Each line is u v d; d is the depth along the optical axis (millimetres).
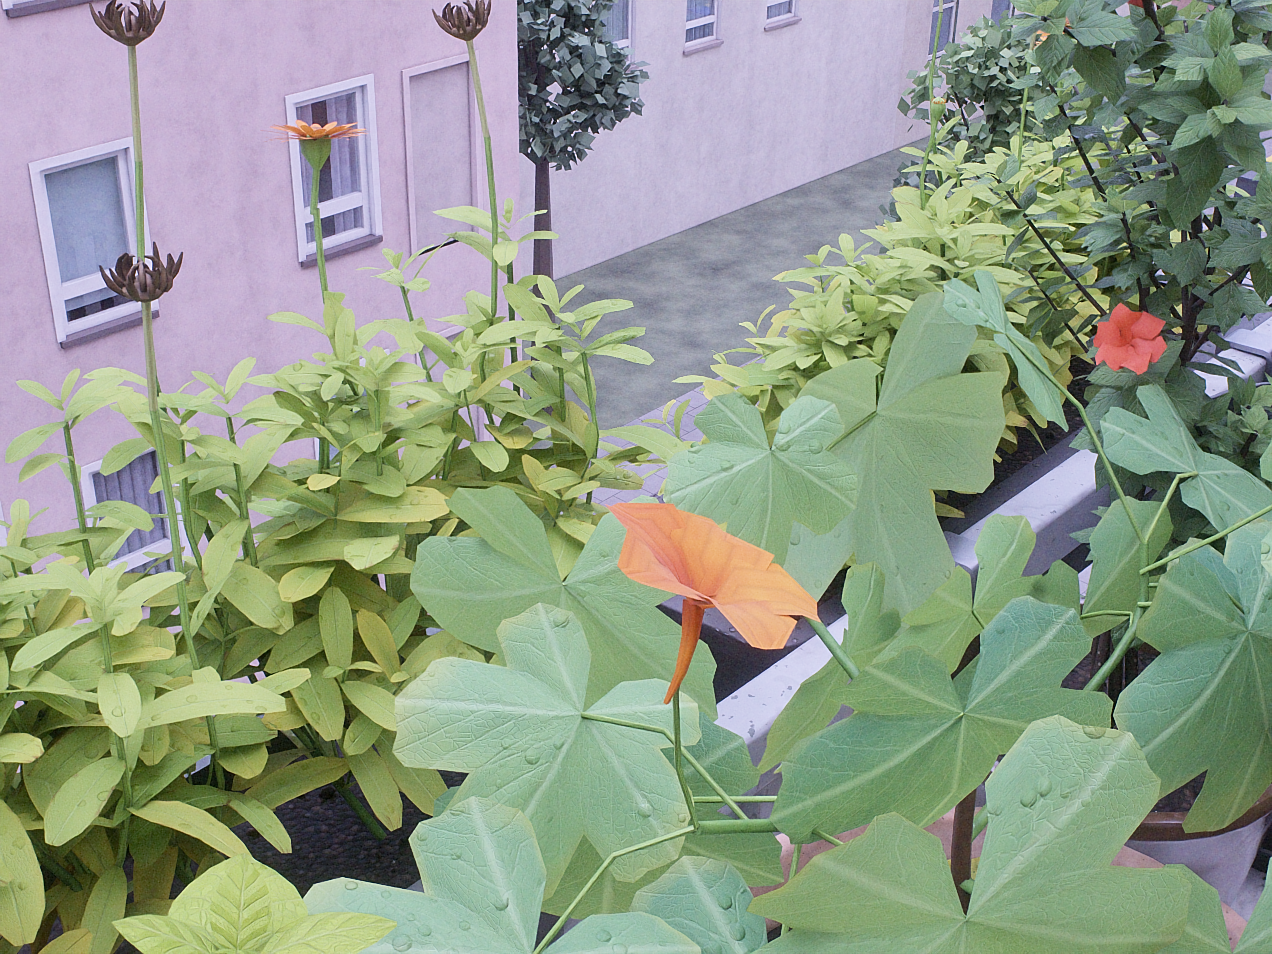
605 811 452
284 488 725
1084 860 365
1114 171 806
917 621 543
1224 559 565
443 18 747
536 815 448
